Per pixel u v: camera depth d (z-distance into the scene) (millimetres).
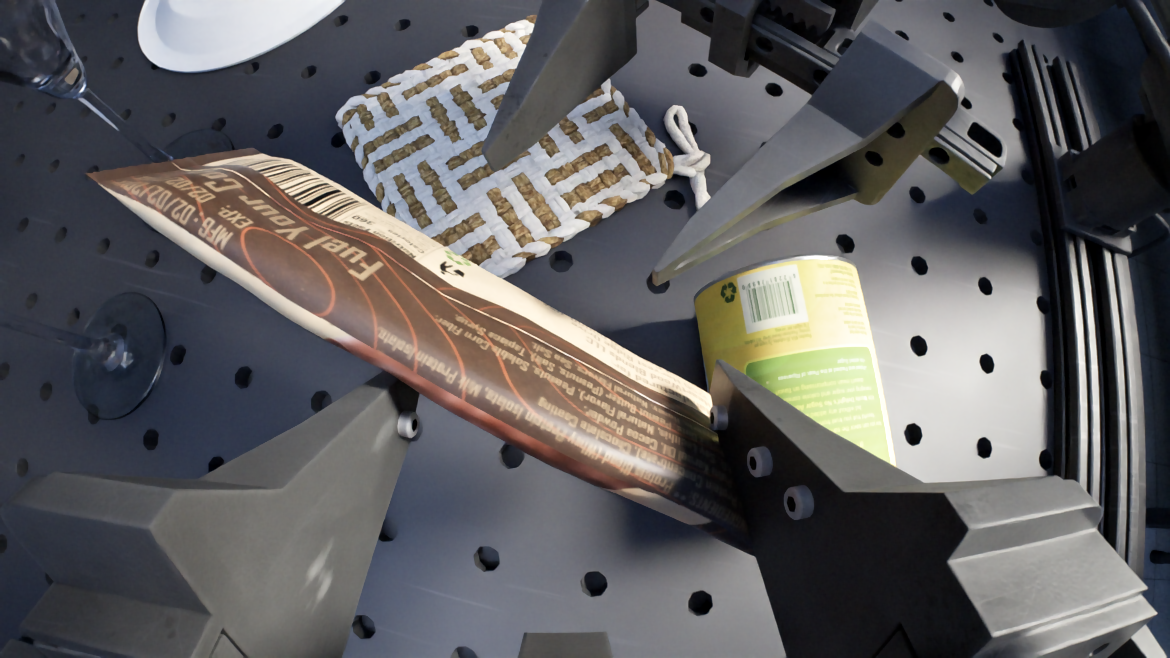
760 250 274
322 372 246
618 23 151
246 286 95
